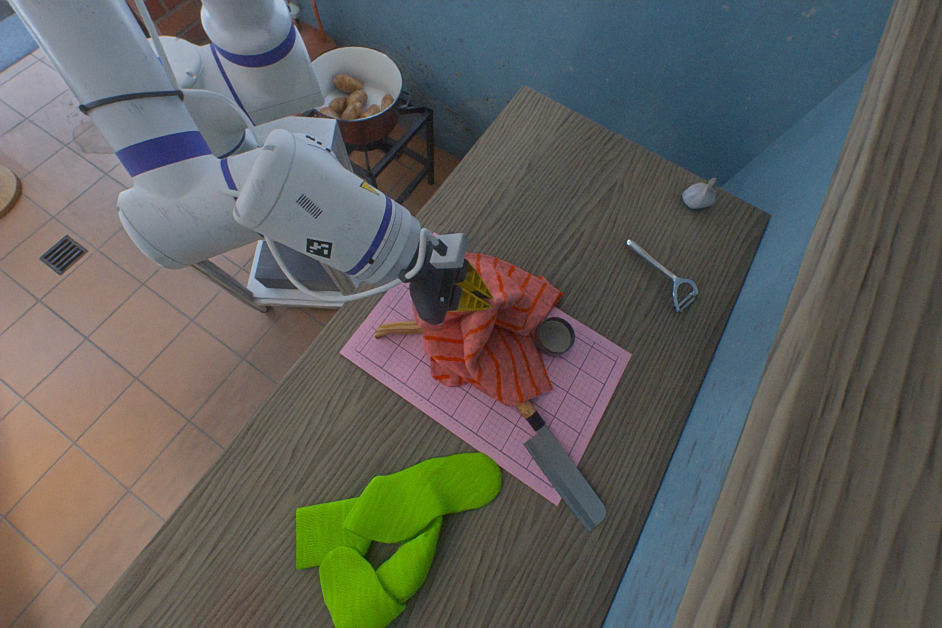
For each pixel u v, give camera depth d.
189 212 0.391
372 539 0.527
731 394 0.567
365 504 0.533
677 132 1.137
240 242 0.438
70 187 1.699
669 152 1.203
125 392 1.421
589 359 0.650
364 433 0.594
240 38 0.629
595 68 1.122
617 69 1.088
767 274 0.667
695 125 1.091
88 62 0.326
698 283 0.714
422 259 0.361
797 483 0.147
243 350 1.496
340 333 0.645
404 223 0.383
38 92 1.868
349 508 0.551
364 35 1.548
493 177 0.770
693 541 0.471
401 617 0.517
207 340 1.502
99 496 1.303
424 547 0.516
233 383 1.452
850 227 0.189
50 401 1.396
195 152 0.391
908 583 0.137
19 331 1.475
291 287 1.414
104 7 0.325
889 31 0.265
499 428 0.604
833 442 0.153
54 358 1.448
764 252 0.720
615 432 0.614
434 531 0.523
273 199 0.308
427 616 0.519
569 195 0.765
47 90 1.875
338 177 0.339
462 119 1.620
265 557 0.532
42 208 1.657
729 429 0.528
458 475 0.573
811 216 0.647
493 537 0.555
